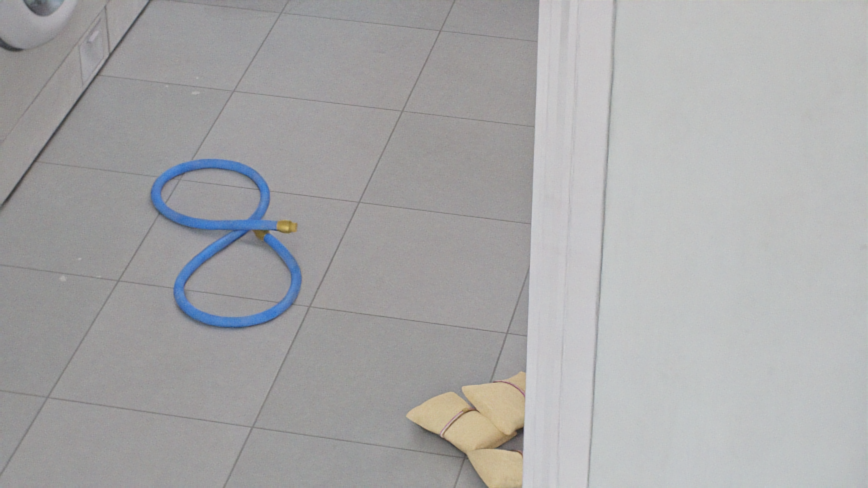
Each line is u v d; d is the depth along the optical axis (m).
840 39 2.367
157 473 3.117
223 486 3.095
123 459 3.142
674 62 2.424
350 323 3.418
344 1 4.296
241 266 3.543
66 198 3.705
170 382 3.291
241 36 4.176
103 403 3.248
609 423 2.703
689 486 2.728
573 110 2.467
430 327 3.411
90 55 3.979
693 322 2.599
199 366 3.324
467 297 3.478
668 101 2.451
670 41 2.412
